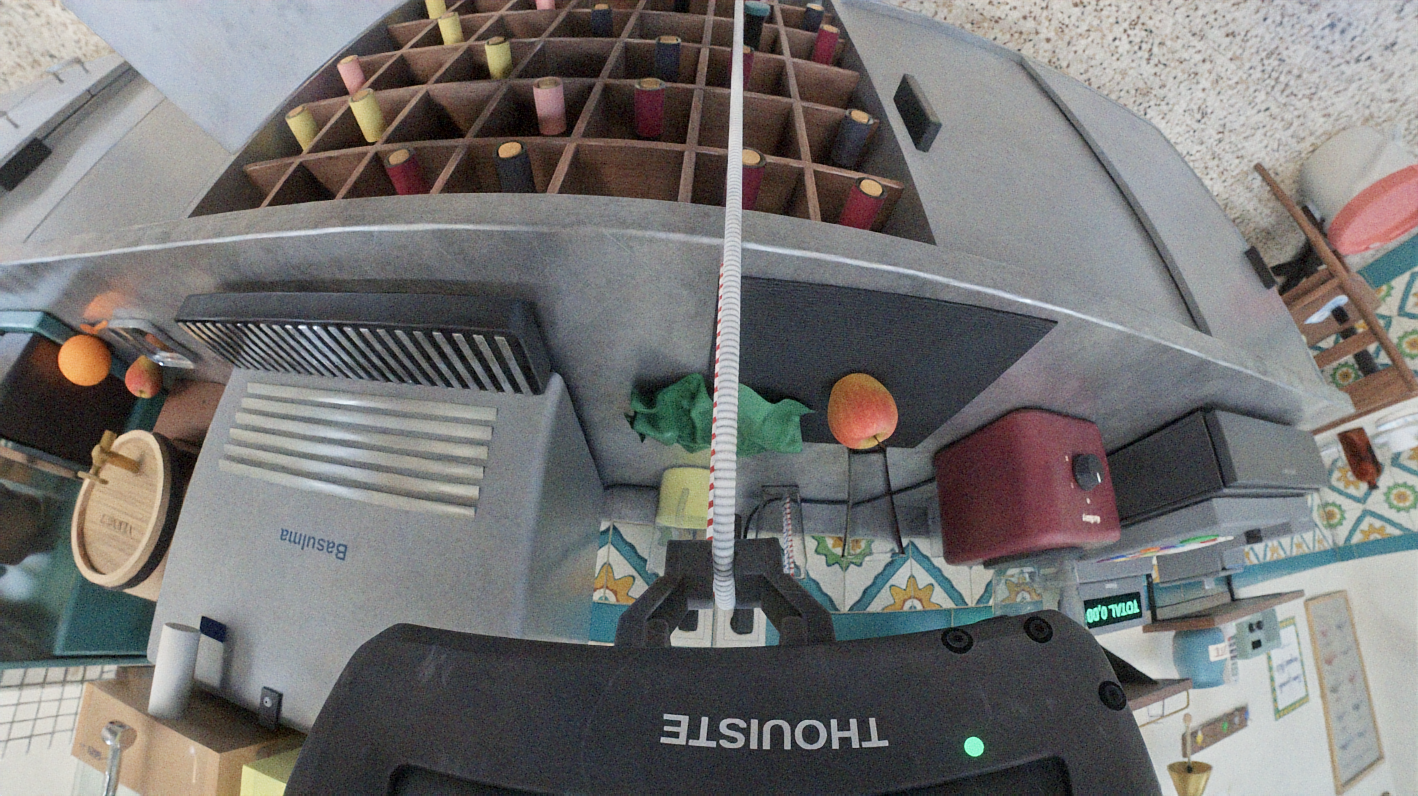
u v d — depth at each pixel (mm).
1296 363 387
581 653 100
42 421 306
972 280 279
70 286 259
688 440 456
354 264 282
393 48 521
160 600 246
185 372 465
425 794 68
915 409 446
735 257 171
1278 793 548
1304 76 480
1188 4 485
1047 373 364
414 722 80
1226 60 542
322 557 295
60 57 495
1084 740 65
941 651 93
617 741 80
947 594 773
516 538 325
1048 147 495
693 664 97
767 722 83
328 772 62
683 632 694
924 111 393
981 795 64
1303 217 625
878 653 95
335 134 377
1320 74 458
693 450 507
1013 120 512
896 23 631
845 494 765
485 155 365
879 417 356
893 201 393
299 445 327
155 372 417
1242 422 358
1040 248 379
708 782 73
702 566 135
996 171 430
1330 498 964
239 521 292
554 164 379
